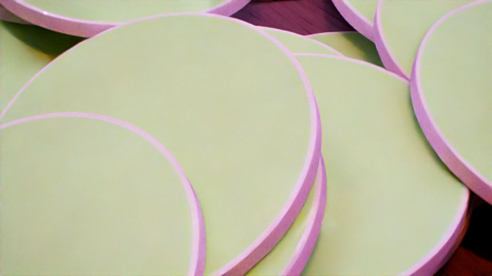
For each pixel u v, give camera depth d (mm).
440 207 378
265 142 364
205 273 343
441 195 382
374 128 403
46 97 401
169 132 377
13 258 356
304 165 355
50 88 403
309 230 351
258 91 376
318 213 355
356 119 407
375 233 373
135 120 384
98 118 378
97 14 452
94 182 363
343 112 409
